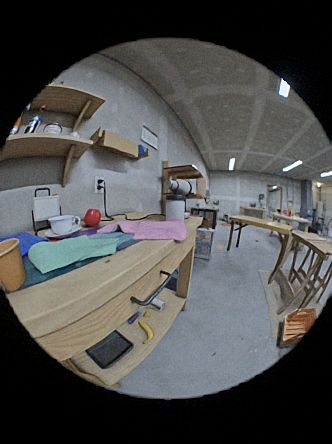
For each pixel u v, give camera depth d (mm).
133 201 924
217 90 664
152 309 627
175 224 454
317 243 266
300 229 2646
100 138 456
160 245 249
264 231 3116
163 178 1284
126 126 683
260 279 984
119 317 147
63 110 184
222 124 1506
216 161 3811
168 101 1070
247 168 3827
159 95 922
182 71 424
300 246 1247
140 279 209
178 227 405
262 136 1363
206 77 465
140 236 297
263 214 4043
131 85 501
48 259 93
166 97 973
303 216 2431
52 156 283
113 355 194
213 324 581
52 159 290
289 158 1527
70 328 53
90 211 361
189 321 657
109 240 251
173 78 567
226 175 4808
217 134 1936
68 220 249
